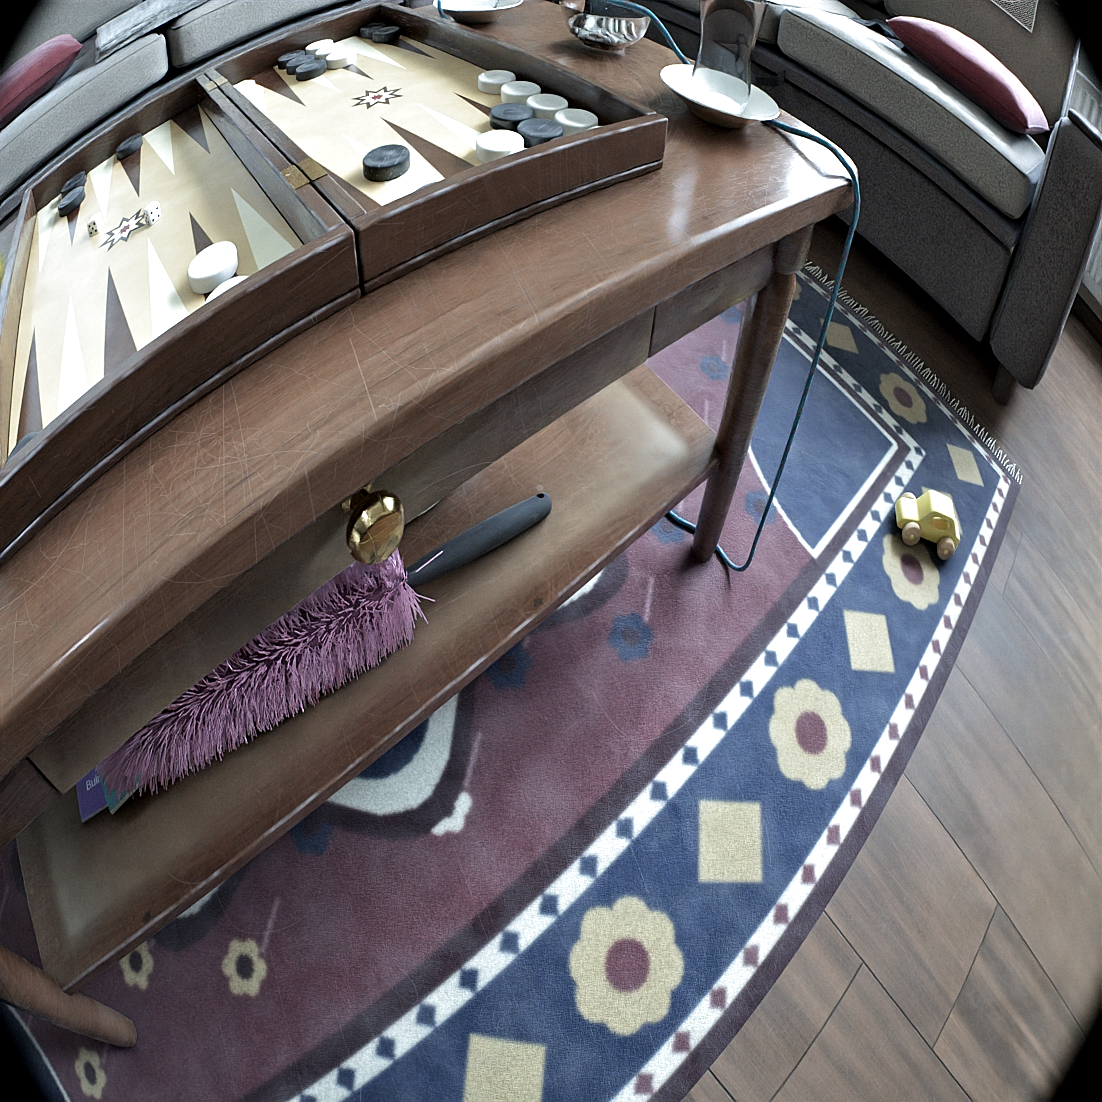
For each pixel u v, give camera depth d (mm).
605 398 724
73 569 201
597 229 337
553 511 633
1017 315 931
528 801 632
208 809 448
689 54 1368
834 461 919
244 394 255
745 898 582
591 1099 475
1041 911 538
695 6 1249
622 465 670
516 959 546
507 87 427
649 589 776
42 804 243
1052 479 982
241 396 255
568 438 686
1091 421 1141
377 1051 485
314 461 238
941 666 738
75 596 195
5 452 221
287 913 545
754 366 598
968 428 1020
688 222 351
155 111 449
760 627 755
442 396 268
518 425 391
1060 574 845
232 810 451
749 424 647
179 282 296
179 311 280
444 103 426
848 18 1174
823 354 1066
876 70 961
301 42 526
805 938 563
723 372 1006
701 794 642
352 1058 478
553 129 382
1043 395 1149
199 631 286
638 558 800
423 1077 477
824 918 574
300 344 274
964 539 856
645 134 361
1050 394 1159
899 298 1246
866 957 546
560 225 337
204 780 461
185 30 992
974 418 1044
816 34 1035
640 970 545
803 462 911
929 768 663
